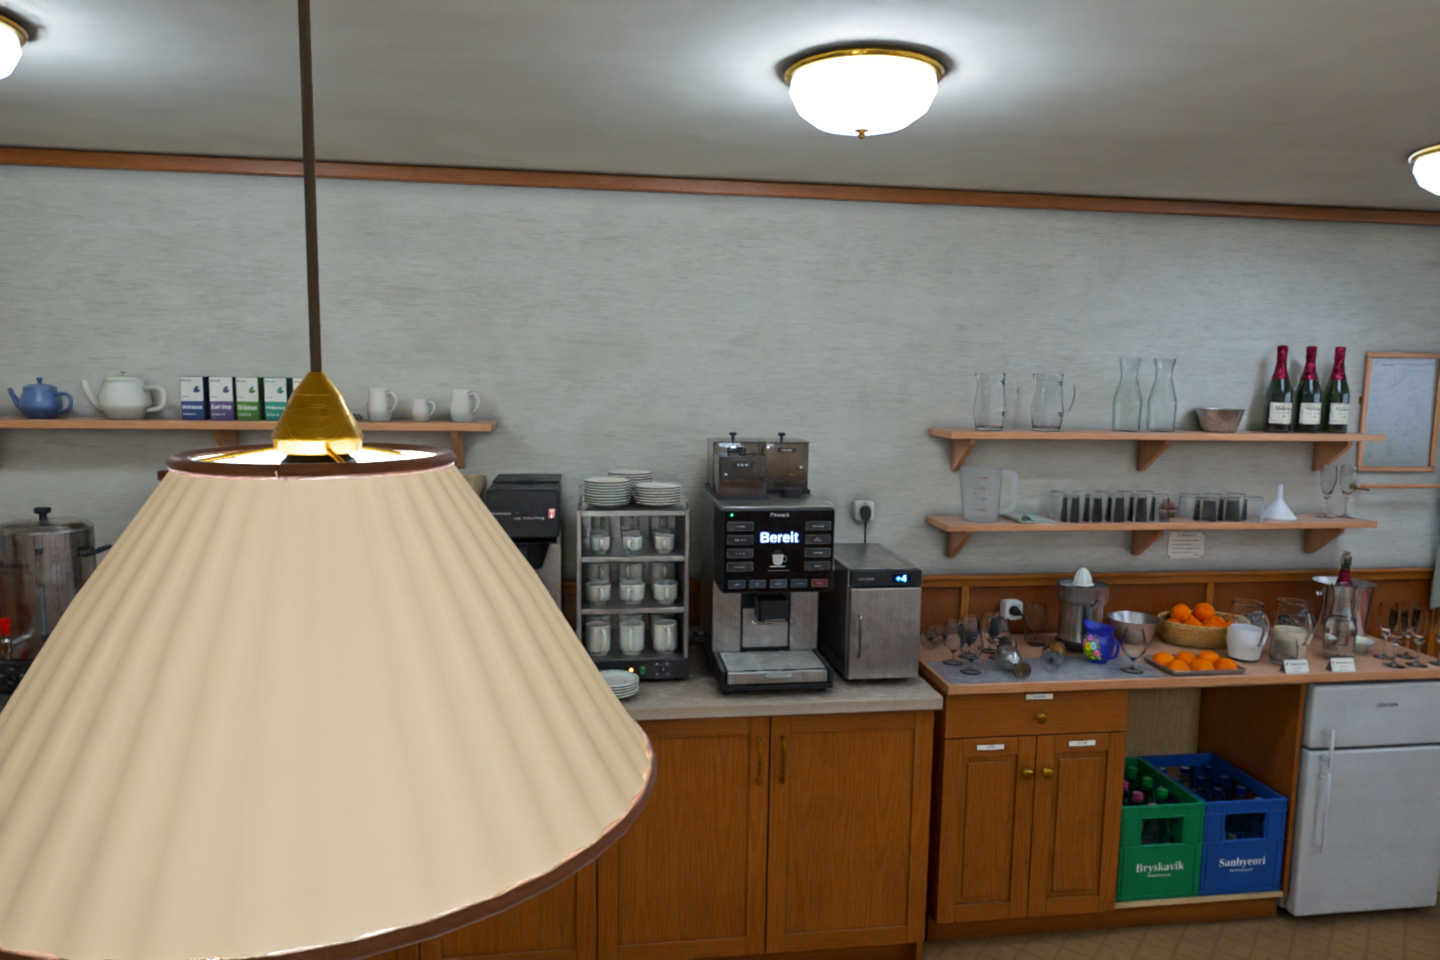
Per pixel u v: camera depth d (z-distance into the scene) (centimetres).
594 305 320.3
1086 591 325.9
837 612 300.9
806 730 280.2
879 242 331.7
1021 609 347.9
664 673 289.5
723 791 279.3
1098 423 351.2
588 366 322.3
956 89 215.4
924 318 337.1
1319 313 358.7
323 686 40.1
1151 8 166.7
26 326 296.4
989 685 294.7
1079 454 351.5
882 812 287.4
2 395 297.7
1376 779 320.2
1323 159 277.3
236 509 43.1
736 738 278.0
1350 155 271.9
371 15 175.8
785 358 331.7
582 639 310.1
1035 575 350.3
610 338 322.3
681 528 297.9
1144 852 314.8
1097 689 300.2
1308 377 347.2
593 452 325.9
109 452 304.0
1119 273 345.6
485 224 312.3
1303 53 188.3
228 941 35.6
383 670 41.4
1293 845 322.6
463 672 43.7
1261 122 238.8
